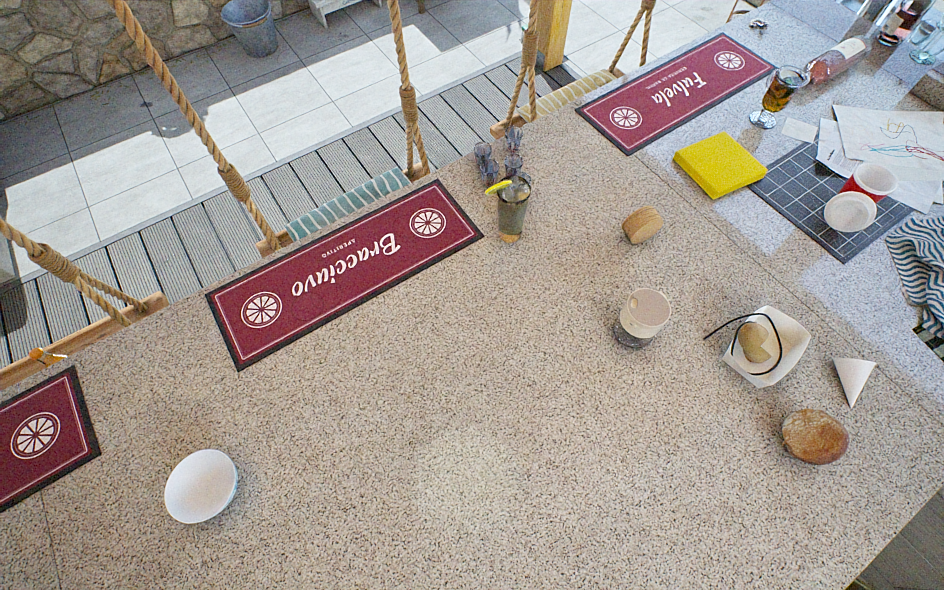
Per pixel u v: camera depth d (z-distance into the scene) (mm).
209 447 930
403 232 1170
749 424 940
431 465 909
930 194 1209
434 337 1038
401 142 2604
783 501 872
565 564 828
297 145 2602
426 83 2837
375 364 1009
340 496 885
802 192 1218
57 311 2125
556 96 1793
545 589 810
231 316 1063
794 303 1068
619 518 862
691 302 1072
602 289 1091
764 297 1076
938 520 1092
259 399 975
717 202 1209
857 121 1337
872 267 1111
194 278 2199
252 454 923
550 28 2632
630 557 832
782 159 1274
